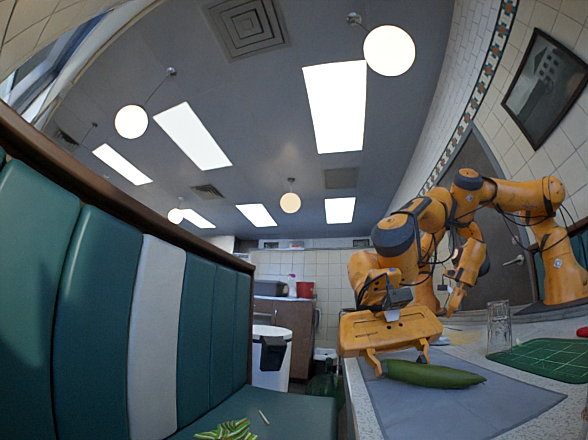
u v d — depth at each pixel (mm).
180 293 454
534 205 285
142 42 1154
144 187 3676
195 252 611
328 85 1598
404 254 346
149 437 207
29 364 92
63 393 117
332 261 2299
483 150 916
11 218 122
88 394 154
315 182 3141
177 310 428
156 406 266
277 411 471
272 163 2789
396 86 1451
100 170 3094
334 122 2006
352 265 447
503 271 743
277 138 2327
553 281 198
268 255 2579
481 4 392
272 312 1790
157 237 463
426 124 1714
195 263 534
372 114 1816
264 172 3006
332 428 363
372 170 2687
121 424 175
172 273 439
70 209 218
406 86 1419
